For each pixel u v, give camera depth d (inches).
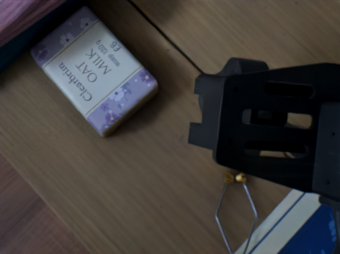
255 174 17.28
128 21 28.87
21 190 57.90
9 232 57.07
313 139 17.96
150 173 27.23
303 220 26.49
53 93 28.23
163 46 28.52
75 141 27.69
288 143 17.66
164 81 28.14
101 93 27.04
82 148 27.60
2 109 28.16
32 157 27.60
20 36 27.89
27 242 56.80
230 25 28.62
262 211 26.66
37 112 28.06
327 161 17.67
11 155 27.66
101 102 26.95
